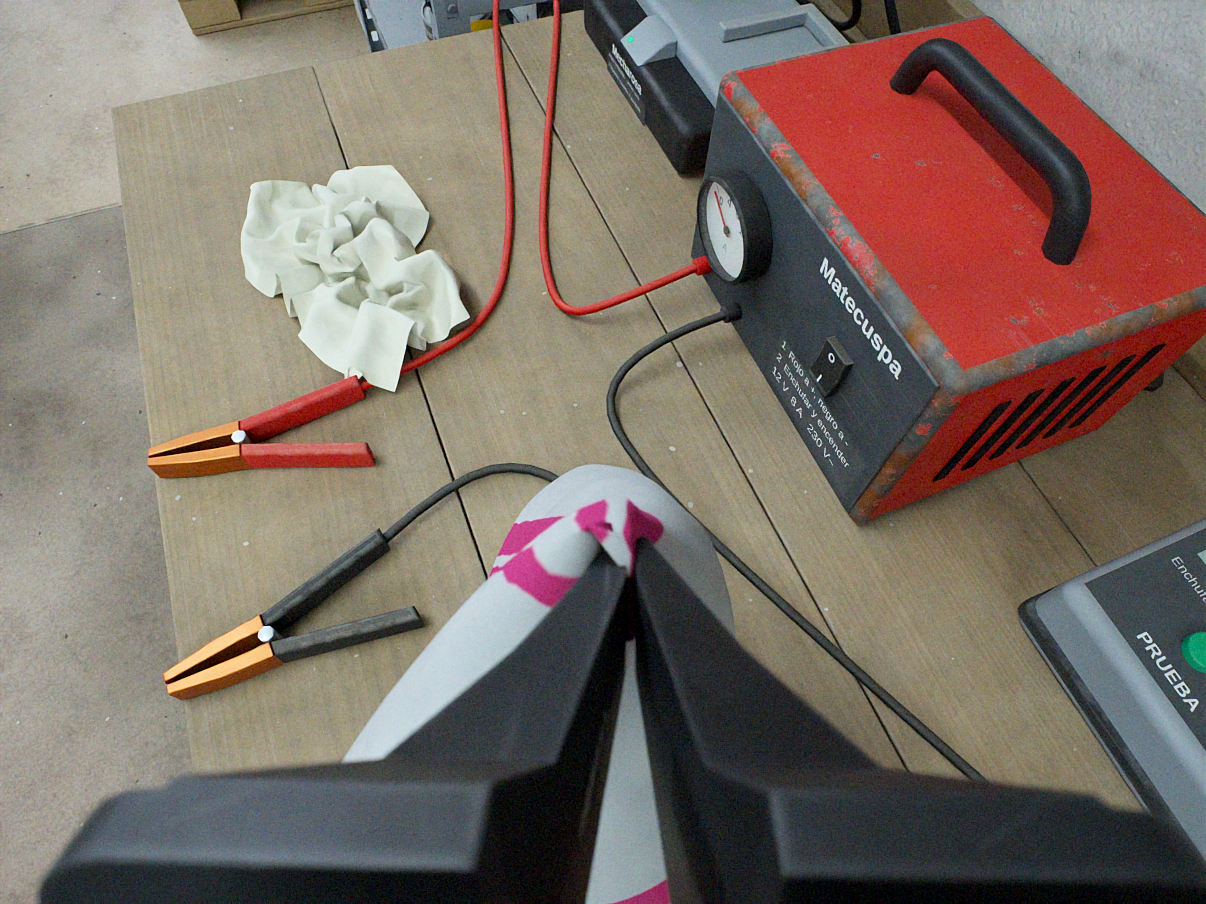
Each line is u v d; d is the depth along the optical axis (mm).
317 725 401
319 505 464
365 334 490
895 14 586
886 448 391
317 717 403
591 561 115
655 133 622
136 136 624
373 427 493
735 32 598
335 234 518
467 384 512
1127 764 382
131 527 1409
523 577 116
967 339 341
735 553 457
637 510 123
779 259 433
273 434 484
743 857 57
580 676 84
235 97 653
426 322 524
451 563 448
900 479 408
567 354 527
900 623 439
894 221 376
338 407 495
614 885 193
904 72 416
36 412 1525
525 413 502
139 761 1210
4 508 1419
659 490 251
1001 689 422
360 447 462
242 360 516
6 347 1602
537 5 1222
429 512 464
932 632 437
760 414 507
